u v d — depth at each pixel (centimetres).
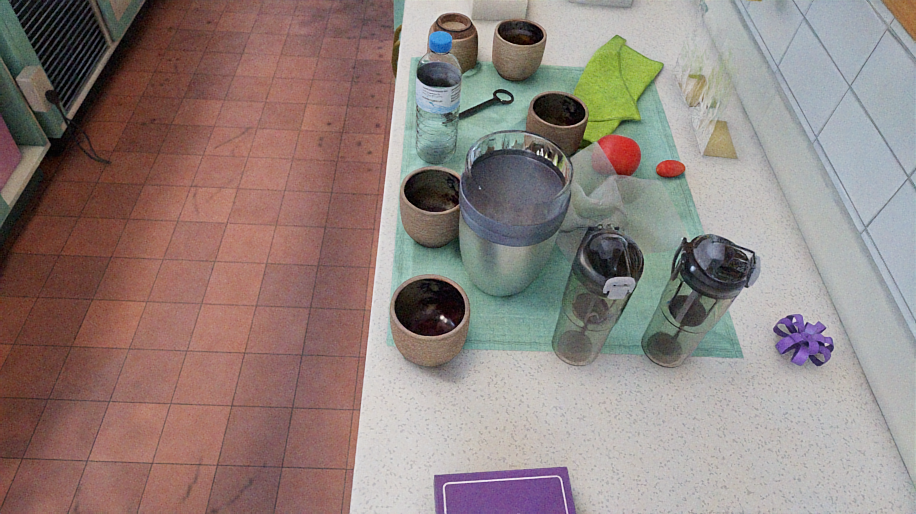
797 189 81.0
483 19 107.1
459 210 69.4
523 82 96.5
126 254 182.5
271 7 271.5
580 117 83.8
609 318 57.4
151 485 141.7
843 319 70.9
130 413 152.1
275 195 201.1
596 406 62.8
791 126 82.9
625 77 98.3
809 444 61.6
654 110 94.1
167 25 258.1
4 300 169.9
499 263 63.3
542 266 66.7
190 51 247.6
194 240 187.4
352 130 223.4
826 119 77.1
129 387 156.4
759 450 60.9
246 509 139.8
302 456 148.3
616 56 98.5
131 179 201.6
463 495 52.3
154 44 249.1
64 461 143.7
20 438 146.4
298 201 200.0
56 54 195.1
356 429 153.4
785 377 66.3
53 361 159.5
